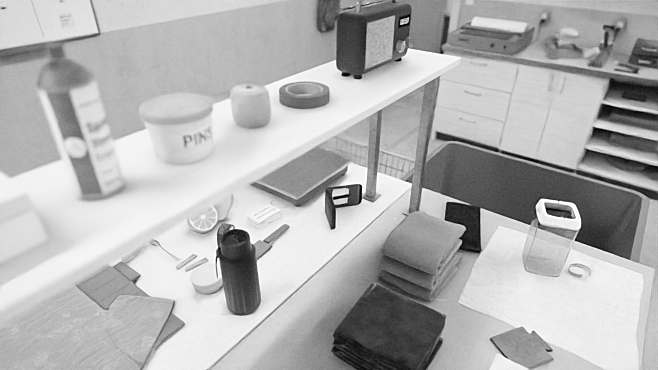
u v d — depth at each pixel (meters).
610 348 1.032
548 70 3.239
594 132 3.559
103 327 1.056
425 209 1.533
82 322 1.069
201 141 0.684
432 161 2.113
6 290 0.452
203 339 1.049
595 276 1.244
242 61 3.596
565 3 3.528
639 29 3.311
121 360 0.970
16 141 2.430
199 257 1.306
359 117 0.888
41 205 0.588
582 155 3.416
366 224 1.455
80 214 0.571
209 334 1.062
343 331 0.959
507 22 3.639
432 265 1.091
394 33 1.112
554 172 1.988
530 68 3.309
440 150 2.162
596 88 3.100
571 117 3.280
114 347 1.005
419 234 1.173
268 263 1.285
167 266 1.271
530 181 2.070
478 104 3.678
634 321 1.103
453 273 1.232
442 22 5.599
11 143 2.413
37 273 0.474
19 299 0.443
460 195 2.328
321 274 1.246
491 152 2.141
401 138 4.145
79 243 0.519
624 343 1.045
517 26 3.587
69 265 0.486
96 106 0.552
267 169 0.700
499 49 3.382
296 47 4.085
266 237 1.360
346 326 0.971
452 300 1.162
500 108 3.579
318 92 0.916
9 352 0.992
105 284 1.187
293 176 1.598
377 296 1.052
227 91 3.433
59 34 2.418
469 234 1.390
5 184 0.501
